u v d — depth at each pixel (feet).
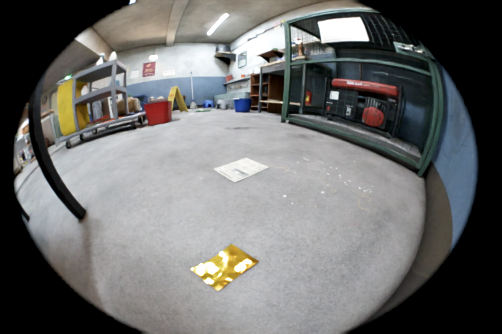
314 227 0.658
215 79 10.877
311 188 0.999
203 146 1.797
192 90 10.227
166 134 2.475
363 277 0.278
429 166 0.944
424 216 0.457
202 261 0.469
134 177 1.061
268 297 0.295
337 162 1.439
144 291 0.228
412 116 1.895
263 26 4.531
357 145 2.179
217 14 3.017
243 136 2.253
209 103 10.866
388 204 0.732
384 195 0.842
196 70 9.543
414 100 1.561
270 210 0.800
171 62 7.990
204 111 7.107
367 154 1.761
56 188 0.308
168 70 8.401
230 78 10.368
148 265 0.383
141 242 0.501
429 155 0.845
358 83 1.952
